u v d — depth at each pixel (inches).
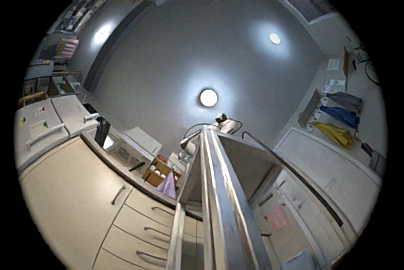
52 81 20.20
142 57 60.08
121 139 48.28
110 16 39.73
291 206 38.43
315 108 53.65
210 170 6.18
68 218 6.03
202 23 53.10
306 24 37.72
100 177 17.79
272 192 54.65
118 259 7.51
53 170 8.19
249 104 71.96
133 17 41.74
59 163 10.35
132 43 55.37
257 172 18.35
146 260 10.55
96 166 18.70
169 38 56.63
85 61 53.35
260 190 18.64
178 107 72.16
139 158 51.49
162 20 50.60
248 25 52.38
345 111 24.73
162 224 19.98
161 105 71.42
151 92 68.44
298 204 36.05
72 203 8.68
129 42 54.73
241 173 18.27
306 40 49.53
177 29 54.38
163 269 10.43
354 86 18.77
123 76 63.39
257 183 19.19
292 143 61.67
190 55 61.51
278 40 52.32
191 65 63.76
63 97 17.95
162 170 63.56
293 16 40.51
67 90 34.85
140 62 61.19
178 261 8.50
